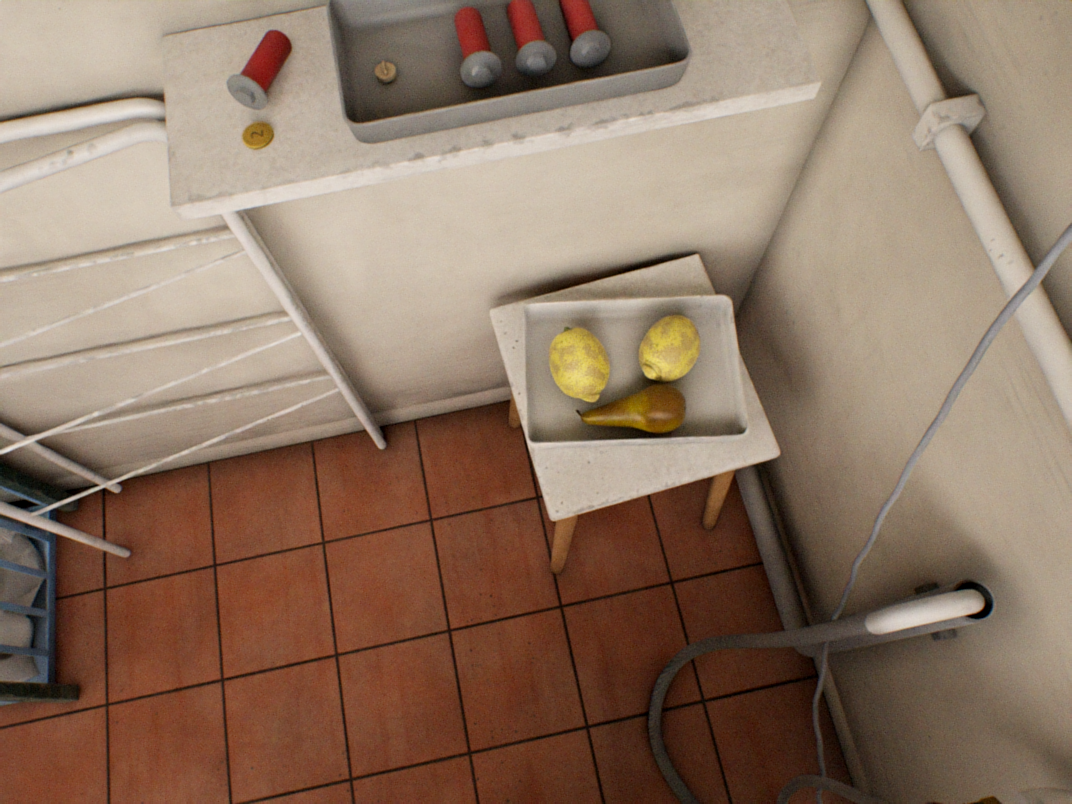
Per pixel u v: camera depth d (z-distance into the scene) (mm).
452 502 1480
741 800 1291
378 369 1307
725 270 1237
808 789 1293
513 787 1308
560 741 1330
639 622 1394
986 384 733
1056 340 593
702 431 1038
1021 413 693
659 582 1417
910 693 1018
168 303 1008
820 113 925
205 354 1145
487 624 1401
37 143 728
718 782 1301
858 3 779
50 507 1187
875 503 1007
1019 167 635
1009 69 624
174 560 1459
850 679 1212
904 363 869
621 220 1047
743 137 937
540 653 1381
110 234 864
